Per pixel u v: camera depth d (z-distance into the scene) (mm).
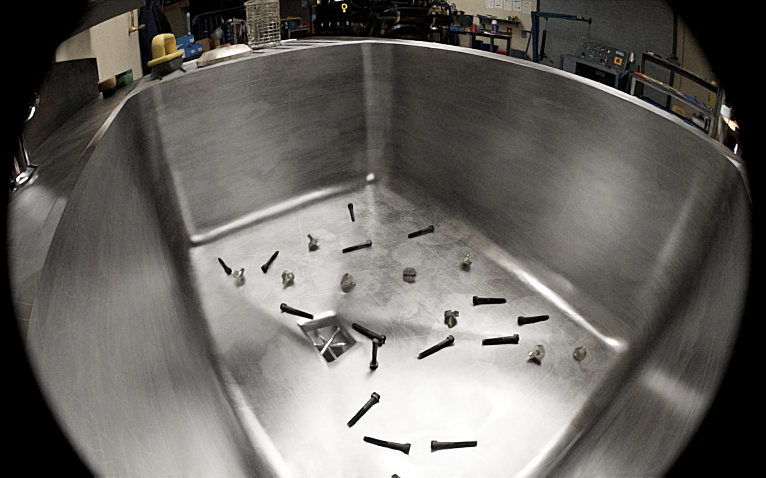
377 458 236
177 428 113
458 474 219
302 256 450
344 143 551
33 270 52
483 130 405
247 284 405
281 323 358
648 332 261
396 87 510
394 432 257
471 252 451
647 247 262
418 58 447
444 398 283
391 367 315
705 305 116
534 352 305
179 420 122
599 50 2513
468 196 471
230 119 420
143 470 59
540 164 352
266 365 311
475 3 6525
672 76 3522
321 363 318
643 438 87
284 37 9015
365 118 549
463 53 379
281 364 314
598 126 272
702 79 1594
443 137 470
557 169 335
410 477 221
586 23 4545
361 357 325
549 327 341
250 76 405
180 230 440
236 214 494
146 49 1774
